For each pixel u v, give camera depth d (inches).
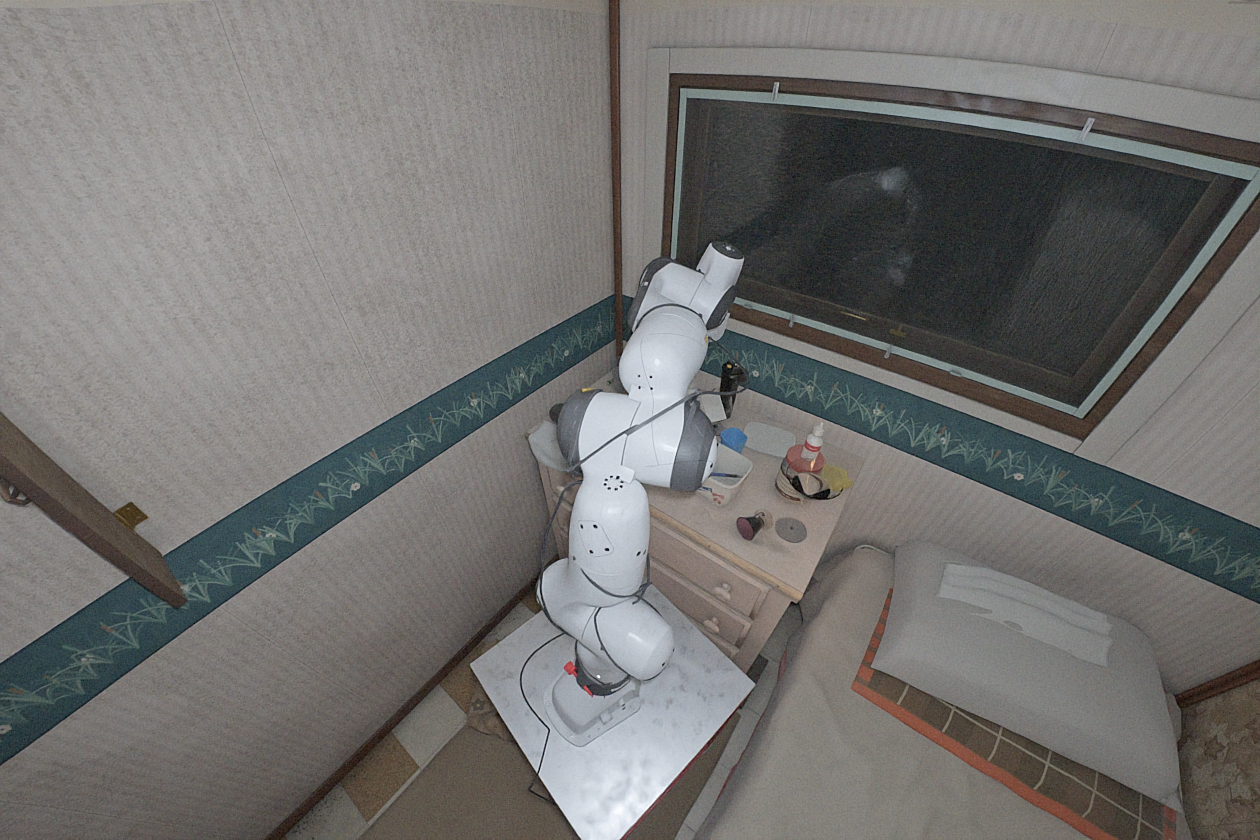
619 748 31.90
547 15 34.34
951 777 34.75
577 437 21.00
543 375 54.78
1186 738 36.78
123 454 23.60
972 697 35.09
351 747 52.67
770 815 33.14
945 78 27.73
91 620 24.57
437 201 34.30
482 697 60.71
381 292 33.77
